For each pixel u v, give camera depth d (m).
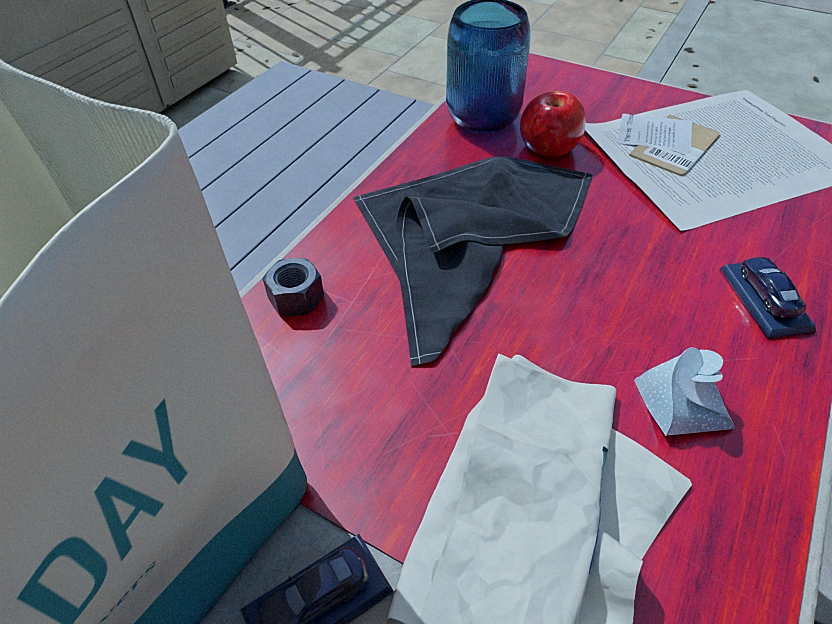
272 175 1.256
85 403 0.231
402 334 0.576
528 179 0.730
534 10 3.177
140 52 2.302
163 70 2.410
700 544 0.441
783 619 0.408
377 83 2.692
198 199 0.254
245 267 1.077
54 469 0.226
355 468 0.485
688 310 0.591
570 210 0.691
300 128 1.372
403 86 2.672
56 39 2.014
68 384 0.214
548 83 0.884
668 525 0.451
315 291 0.588
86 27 2.083
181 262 0.254
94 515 0.253
